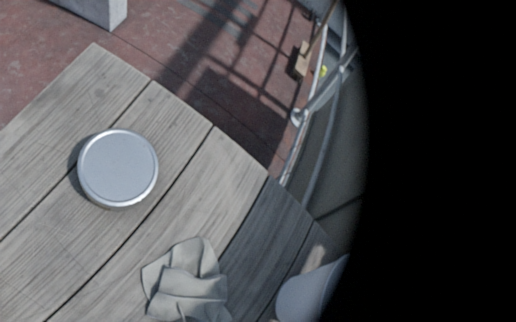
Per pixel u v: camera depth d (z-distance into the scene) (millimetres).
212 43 1259
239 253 279
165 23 1363
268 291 246
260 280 256
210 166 331
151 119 374
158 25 1366
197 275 280
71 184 366
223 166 326
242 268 270
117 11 1328
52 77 1373
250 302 249
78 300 308
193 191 326
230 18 1292
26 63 1436
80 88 416
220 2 1347
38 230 352
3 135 413
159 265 301
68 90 418
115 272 312
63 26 1483
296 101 1031
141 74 403
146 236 320
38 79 1385
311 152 709
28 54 1456
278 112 1043
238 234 289
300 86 1049
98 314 296
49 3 1573
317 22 1132
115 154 333
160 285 283
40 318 309
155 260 306
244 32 1241
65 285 319
